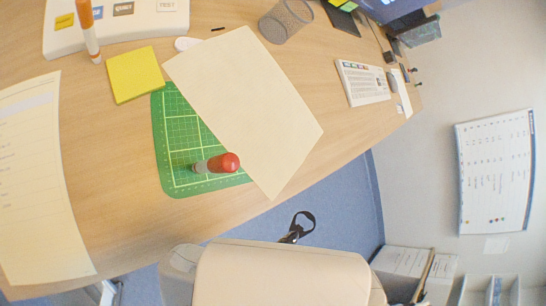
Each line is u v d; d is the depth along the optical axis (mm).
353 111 546
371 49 762
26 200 103
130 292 629
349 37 639
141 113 232
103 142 195
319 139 434
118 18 182
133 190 213
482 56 791
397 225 1797
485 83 842
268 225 1182
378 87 676
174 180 248
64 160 156
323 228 1468
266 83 365
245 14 363
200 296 51
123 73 209
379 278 1566
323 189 1519
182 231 243
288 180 363
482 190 995
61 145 155
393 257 1647
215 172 182
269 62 380
